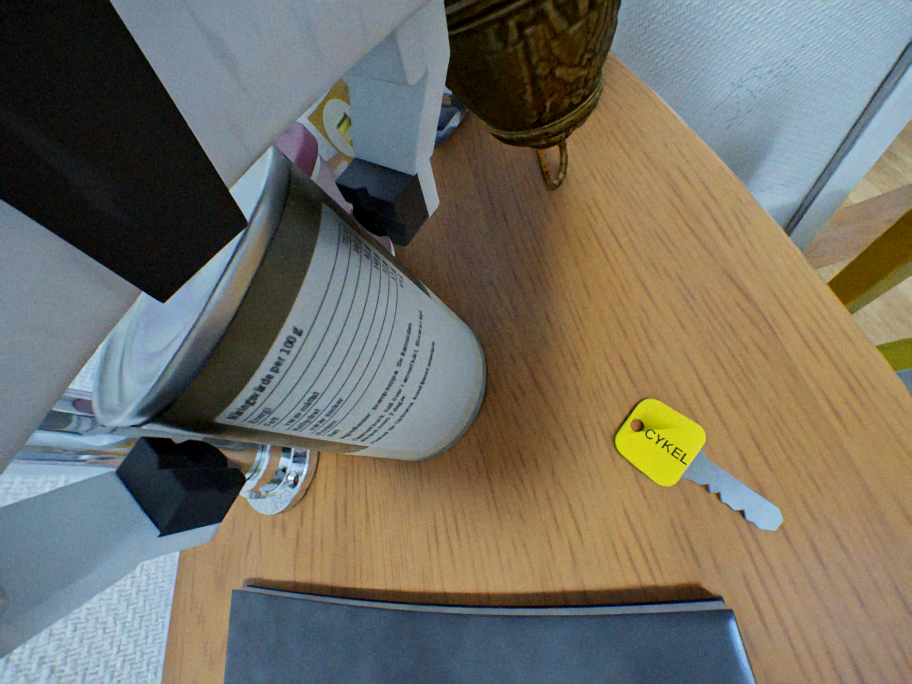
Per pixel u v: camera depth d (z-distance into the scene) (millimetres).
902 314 584
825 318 88
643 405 105
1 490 150
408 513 134
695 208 121
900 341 450
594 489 105
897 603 62
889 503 68
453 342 115
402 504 137
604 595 92
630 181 139
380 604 122
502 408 132
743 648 67
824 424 80
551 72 83
